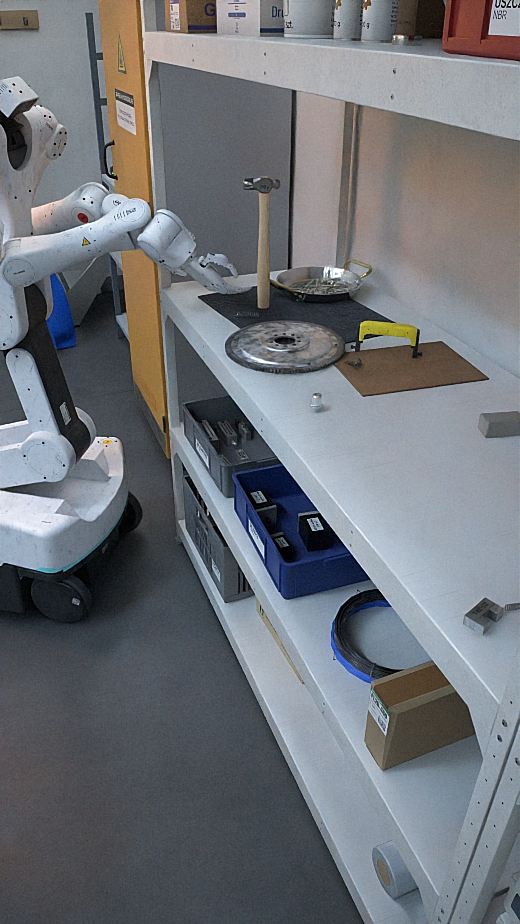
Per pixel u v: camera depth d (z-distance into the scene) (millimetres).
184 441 2197
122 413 3318
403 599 992
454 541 1065
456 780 1232
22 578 2118
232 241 2472
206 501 2000
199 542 2270
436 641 927
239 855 1584
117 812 1669
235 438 2159
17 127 1667
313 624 1550
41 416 2005
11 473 2099
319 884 1529
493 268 1574
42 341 1950
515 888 931
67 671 2029
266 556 1676
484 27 686
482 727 863
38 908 1479
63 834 1620
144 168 2273
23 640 2127
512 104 611
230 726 1877
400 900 1406
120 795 1706
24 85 1626
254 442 2184
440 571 1008
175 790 1719
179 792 1715
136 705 1932
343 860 1476
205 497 2002
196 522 2261
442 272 1755
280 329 1692
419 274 1851
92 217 1778
